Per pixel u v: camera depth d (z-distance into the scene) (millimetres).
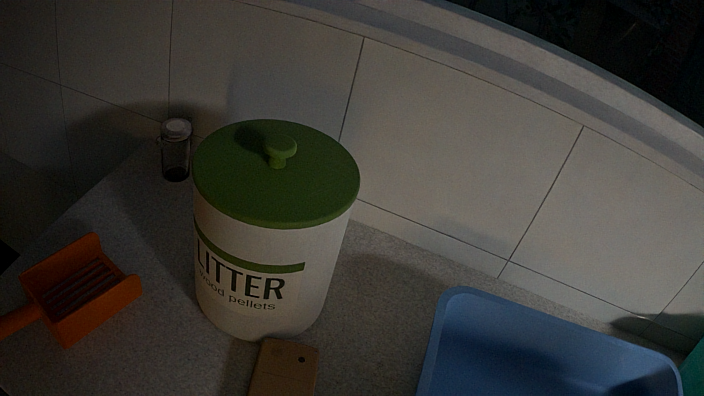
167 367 513
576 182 582
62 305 528
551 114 544
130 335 531
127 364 502
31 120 941
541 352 583
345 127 669
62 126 905
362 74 611
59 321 463
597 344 551
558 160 576
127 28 694
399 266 705
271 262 462
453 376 573
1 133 1031
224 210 427
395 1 610
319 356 540
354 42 587
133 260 615
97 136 878
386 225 746
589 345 555
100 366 489
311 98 660
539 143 573
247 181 459
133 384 485
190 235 670
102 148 893
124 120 822
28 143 999
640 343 668
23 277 496
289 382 504
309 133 539
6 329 434
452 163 641
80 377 471
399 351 594
